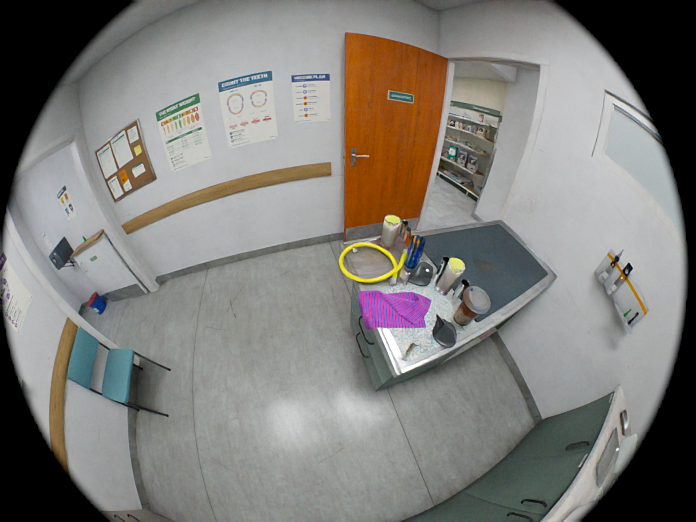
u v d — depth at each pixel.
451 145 3.389
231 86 0.836
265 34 0.591
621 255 0.263
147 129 0.731
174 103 0.716
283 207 1.771
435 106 1.214
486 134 2.567
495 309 0.620
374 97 1.097
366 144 1.391
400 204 1.958
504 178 1.956
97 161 0.556
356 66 0.879
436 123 1.346
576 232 0.557
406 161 1.597
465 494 0.468
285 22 0.547
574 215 0.546
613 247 0.314
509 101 1.276
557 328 0.739
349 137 1.312
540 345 0.873
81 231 0.784
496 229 1.018
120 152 0.685
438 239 0.908
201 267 1.906
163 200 1.228
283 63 0.832
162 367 1.041
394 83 1.023
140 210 1.155
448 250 0.852
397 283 0.724
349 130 1.268
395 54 0.823
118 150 0.660
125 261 1.273
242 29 0.489
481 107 2.392
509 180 1.886
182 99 0.729
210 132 1.039
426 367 0.958
